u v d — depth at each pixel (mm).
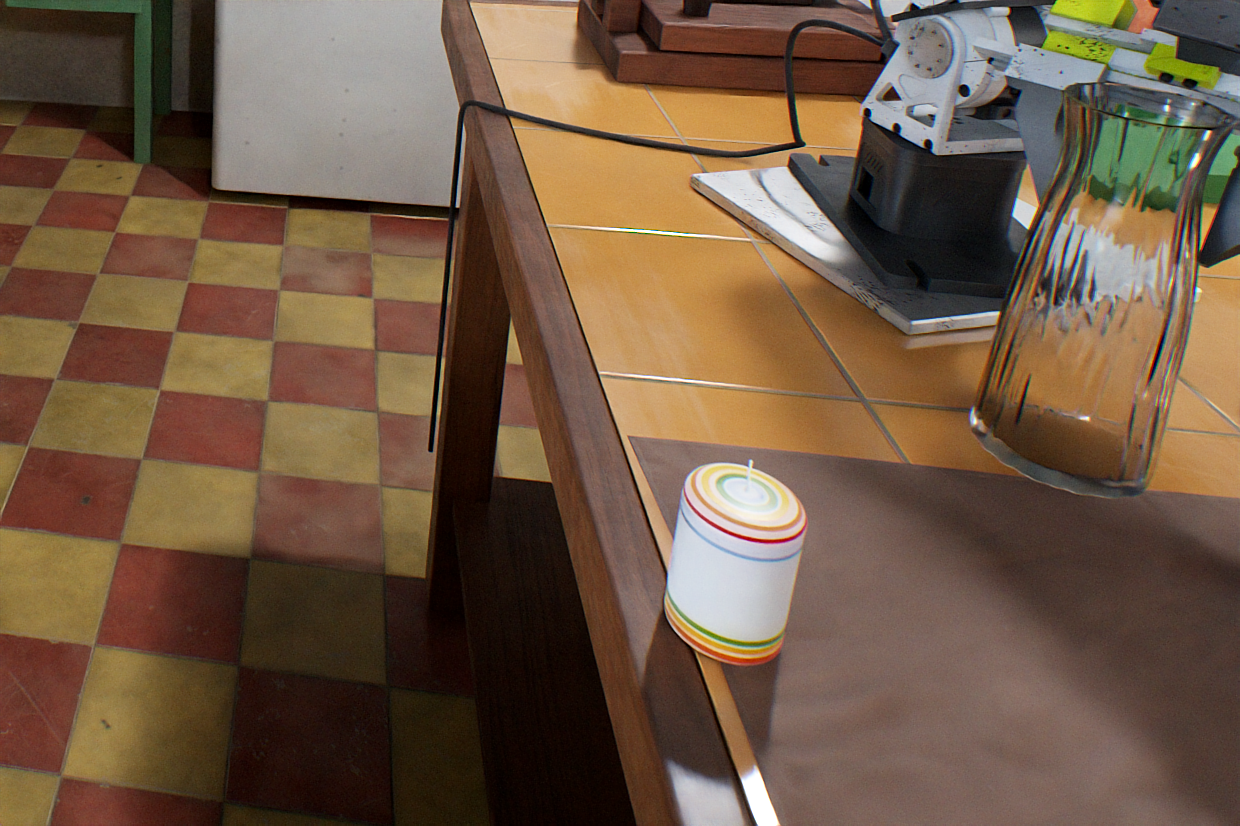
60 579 1731
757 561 489
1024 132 661
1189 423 671
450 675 1570
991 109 806
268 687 1551
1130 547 576
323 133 2808
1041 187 652
